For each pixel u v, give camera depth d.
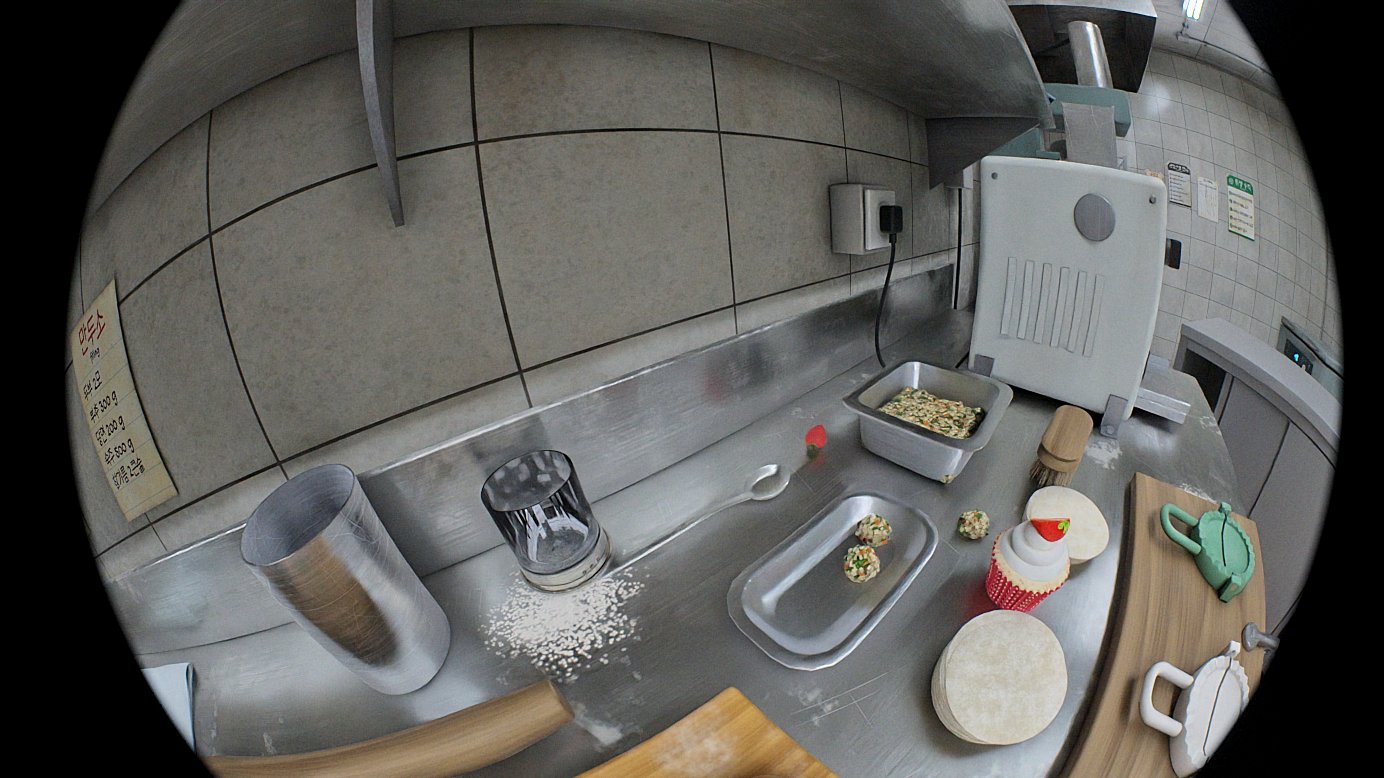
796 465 0.403
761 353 0.467
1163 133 0.972
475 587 0.270
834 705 0.170
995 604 0.202
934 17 0.220
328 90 0.148
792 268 0.499
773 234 0.463
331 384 0.217
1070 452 0.264
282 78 0.112
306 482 0.181
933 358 0.613
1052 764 0.072
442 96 0.212
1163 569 0.131
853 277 0.594
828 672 0.193
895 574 0.246
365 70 0.098
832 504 0.313
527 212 0.288
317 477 0.187
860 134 0.524
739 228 0.428
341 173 0.183
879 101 0.538
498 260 0.285
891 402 0.430
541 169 0.284
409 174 0.219
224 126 0.087
